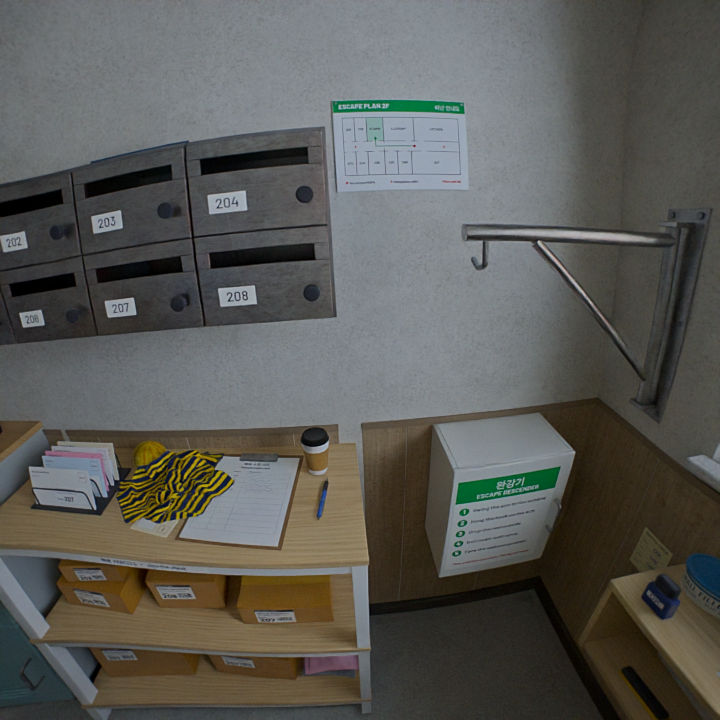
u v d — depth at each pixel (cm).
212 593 86.7
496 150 77.7
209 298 60.4
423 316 90.9
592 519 99.8
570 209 82.4
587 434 105.5
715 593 50.4
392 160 78.0
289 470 91.0
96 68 66.9
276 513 76.8
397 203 81.7
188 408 97.2
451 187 80.2
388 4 65.4
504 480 83.1
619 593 57.3
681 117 60.5
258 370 94.1
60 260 56.9
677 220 64.2
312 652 77.4
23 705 98.4
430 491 105.8
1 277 56.7
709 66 55.3
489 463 82.6
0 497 78.6
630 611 54.3
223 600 88.4
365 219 82.7
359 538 69.7
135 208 54.7
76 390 94.4
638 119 70.4
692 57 57.7
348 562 64.4
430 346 93.6
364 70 71.0
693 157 59.2
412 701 97.1
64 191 52.6
